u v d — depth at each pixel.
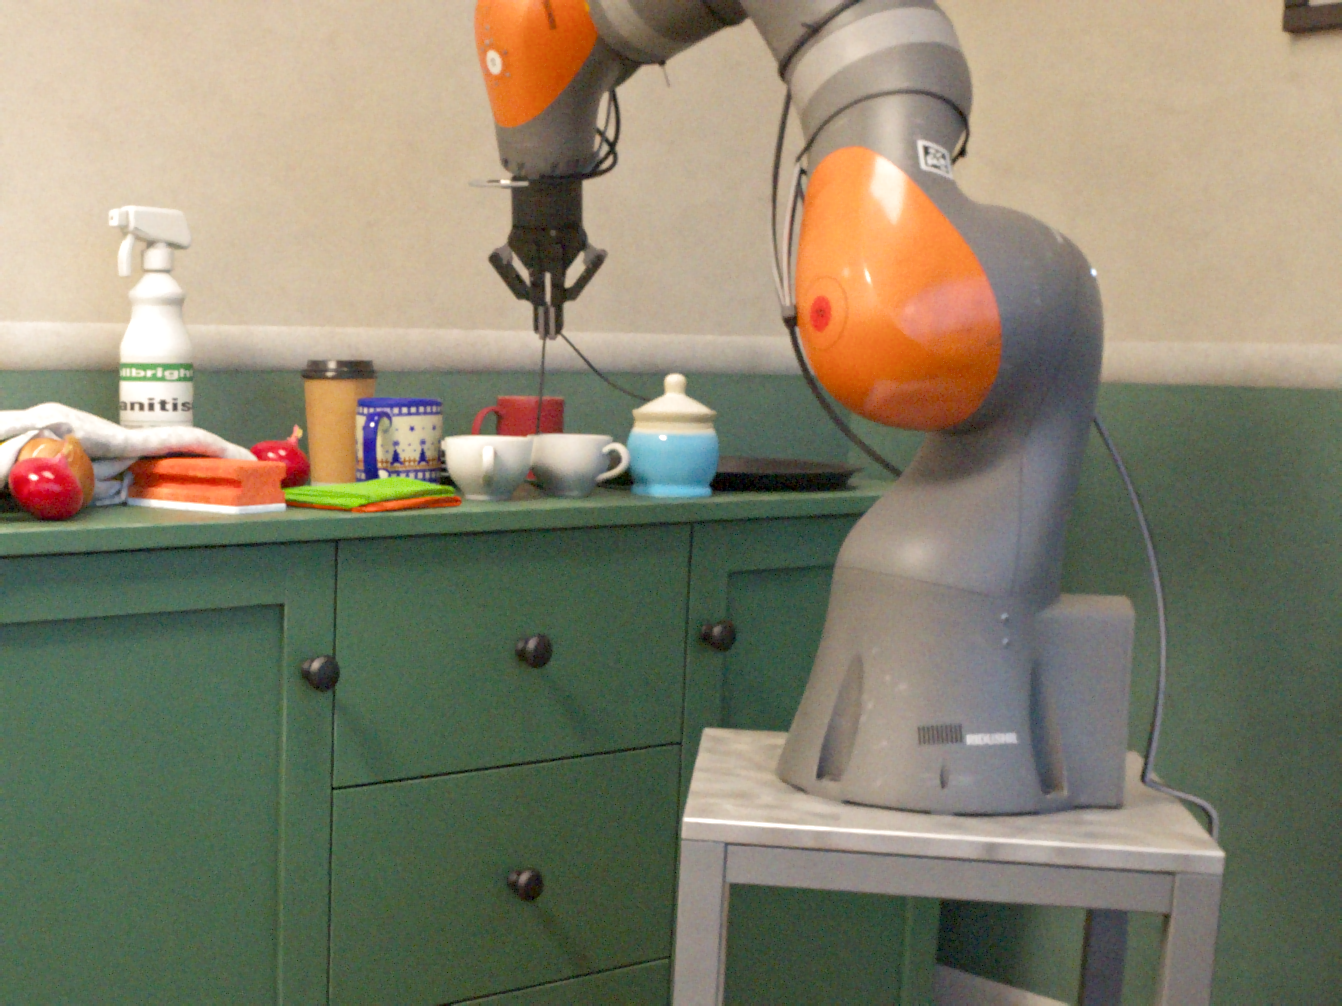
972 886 1.397
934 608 1.470
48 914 1.751
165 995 1.830
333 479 2.208
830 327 1.458
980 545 1.465
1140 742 2.463
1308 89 2.210
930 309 1.419
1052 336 1.443
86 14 2.092
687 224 2.594
